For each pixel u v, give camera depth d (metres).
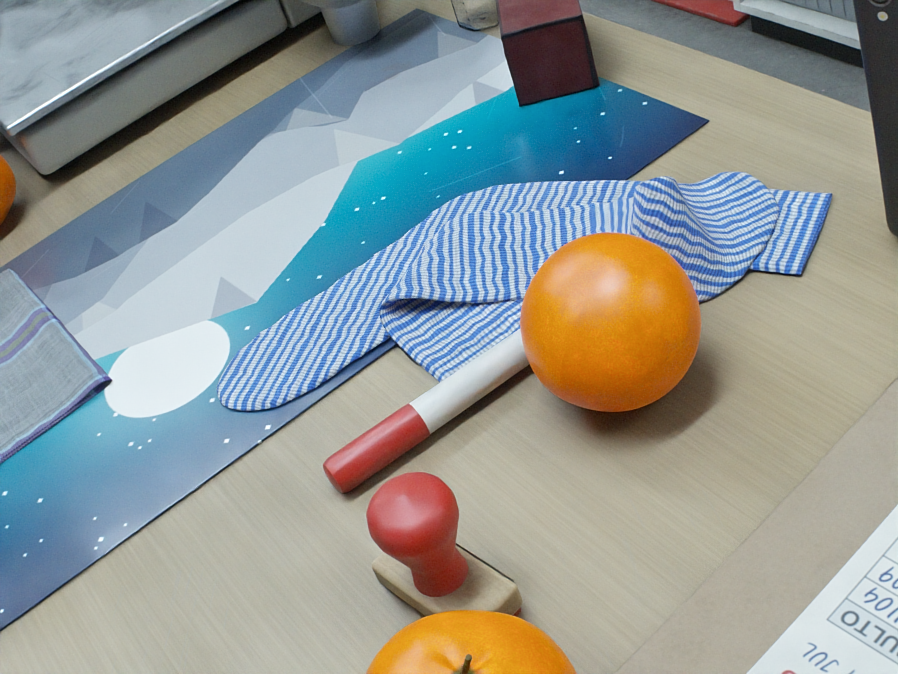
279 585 0.477
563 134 0.664
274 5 0.842
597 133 0.656
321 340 0.581
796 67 2.107
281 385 0.563
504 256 0.581
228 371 0.583
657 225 0.517
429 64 0.772
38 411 0.603
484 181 0.651
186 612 0.479
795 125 0.614
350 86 0.780
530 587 0.442
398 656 0.356
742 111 0.637
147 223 0.721
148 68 0.805
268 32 0.849
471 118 0.705
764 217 0.555
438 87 0.745
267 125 0.771
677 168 0.614
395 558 0.411
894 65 0.464
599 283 0.456
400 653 0.356
